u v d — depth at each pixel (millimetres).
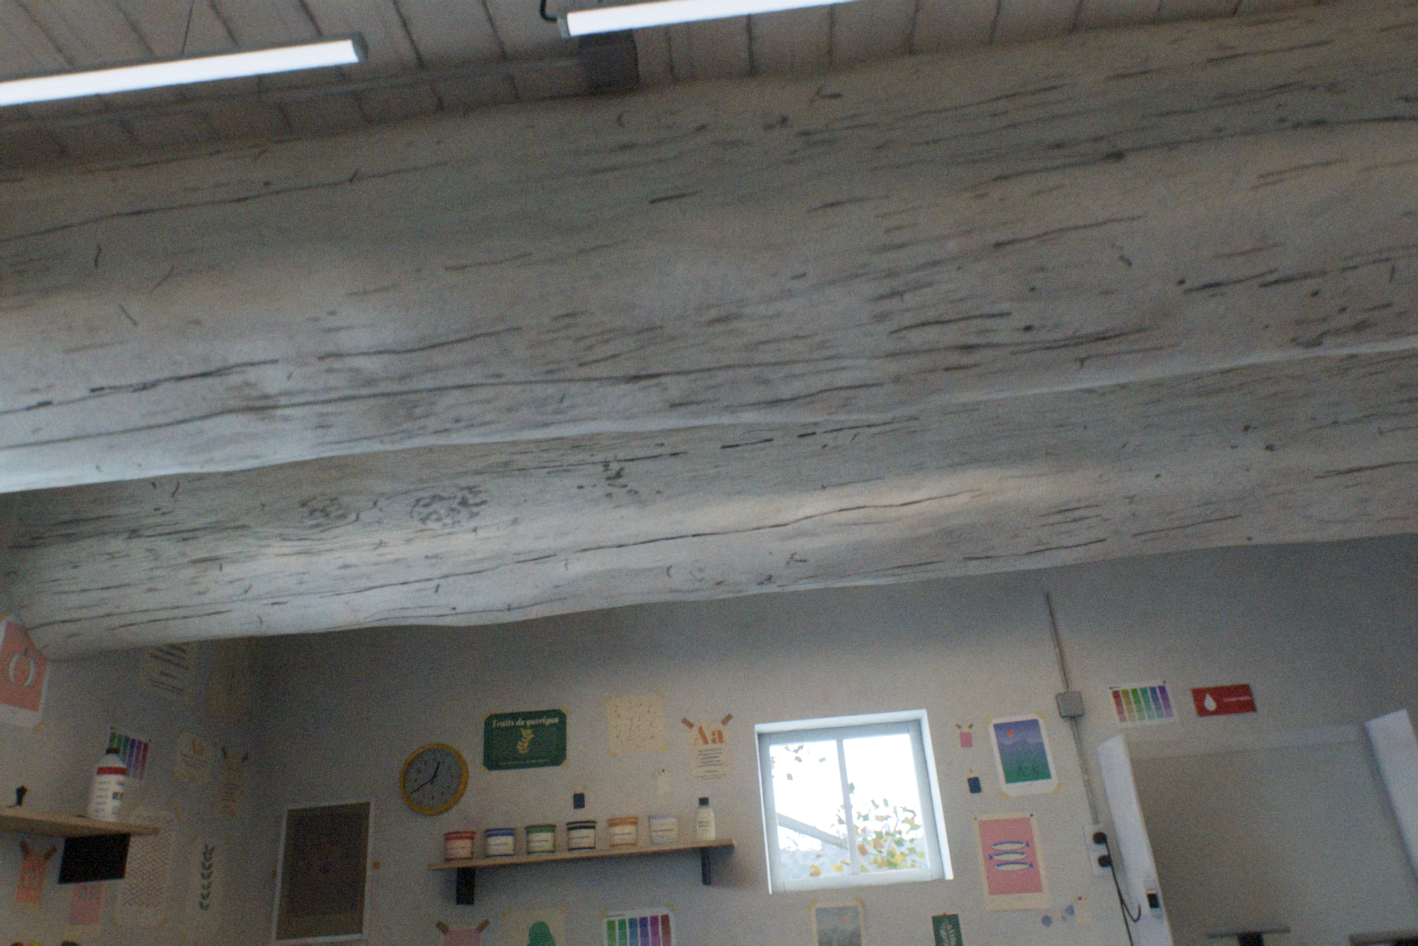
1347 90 1457
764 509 2449
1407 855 3156
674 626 3700
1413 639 3465
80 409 1568
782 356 1544
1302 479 2401
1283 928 1489
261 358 1541
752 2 1244
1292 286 1485
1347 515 2465
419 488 2532
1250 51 1521
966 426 2492
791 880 3500
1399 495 2433
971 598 3651
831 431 2523
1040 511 2437
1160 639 3536
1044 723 3454
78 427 1583
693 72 1648
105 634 2616
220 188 1590
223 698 3441
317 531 2501
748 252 1467
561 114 1599
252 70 1282
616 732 3561
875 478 2447
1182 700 3447
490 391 1578
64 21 1472
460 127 1600
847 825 3564
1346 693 3412
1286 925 1491
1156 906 2931
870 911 3263
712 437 2533
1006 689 3510
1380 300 1511
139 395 1564
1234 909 3129
